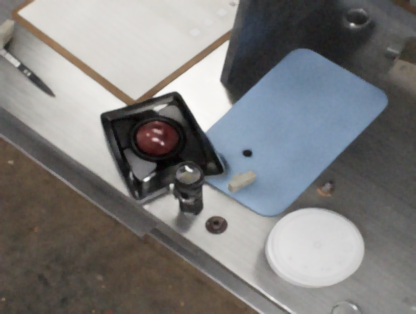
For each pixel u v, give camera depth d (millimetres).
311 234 711
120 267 1643
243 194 780
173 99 790
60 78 838
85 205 1698
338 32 860
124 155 776
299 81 831
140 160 773
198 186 625
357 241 709
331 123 811
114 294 1620
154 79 832
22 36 859
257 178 787
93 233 1673
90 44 850
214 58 847
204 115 820
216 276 1439
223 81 829
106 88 829
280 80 832
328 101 822
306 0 806
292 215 719
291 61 841
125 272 1639
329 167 796
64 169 848
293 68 837
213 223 754
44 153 855
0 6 874
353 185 788
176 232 776
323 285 702
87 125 815
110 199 834
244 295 1425
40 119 818
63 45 849
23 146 859
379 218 774
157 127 753
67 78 838
